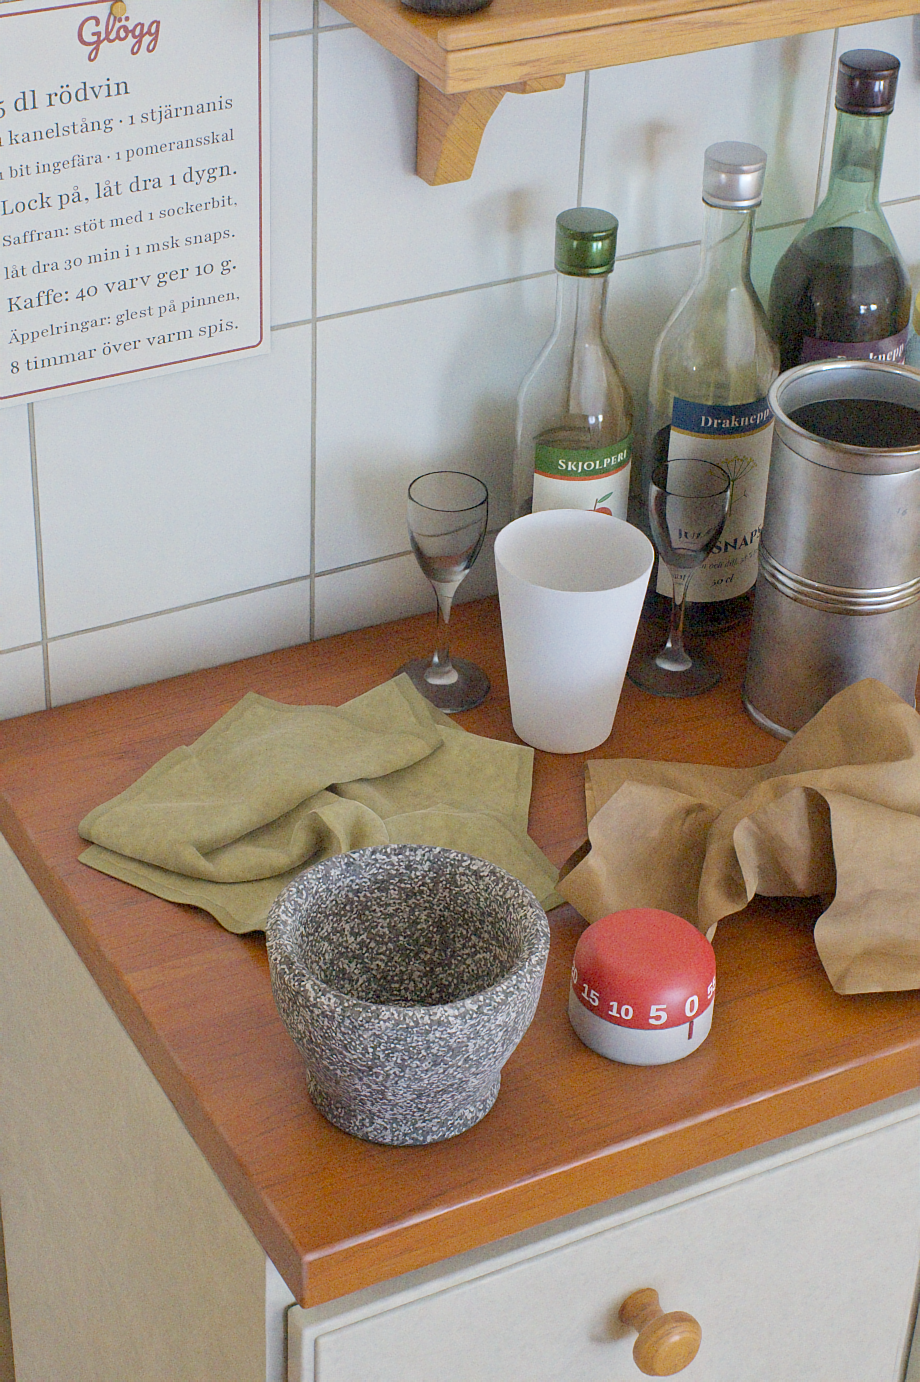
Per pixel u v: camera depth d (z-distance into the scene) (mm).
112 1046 1292
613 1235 1228
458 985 1204
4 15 1212
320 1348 1172
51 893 1324
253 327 1361
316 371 1396
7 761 1384
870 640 1379
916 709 1450
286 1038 1219
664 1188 1243
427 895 1200
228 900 1294
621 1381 1291
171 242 1313
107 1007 1283
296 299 1367
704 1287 1283
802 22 1260
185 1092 1201
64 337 1313
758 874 1283
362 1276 1133
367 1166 1155
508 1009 1120
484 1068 1136
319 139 1325
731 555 1470
